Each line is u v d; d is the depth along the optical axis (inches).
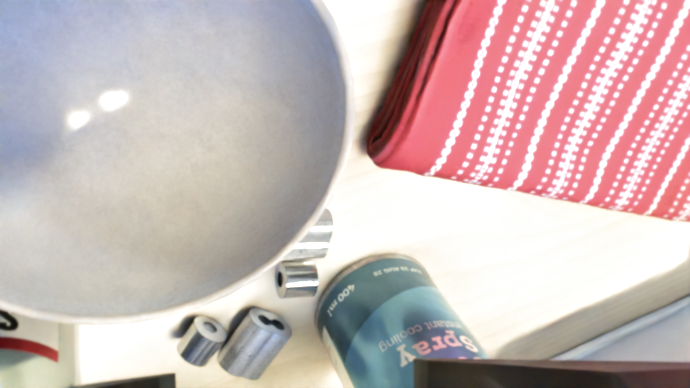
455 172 11.09
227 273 8.49
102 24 8.05
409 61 10.04
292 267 11.15
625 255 15.35
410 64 9.92
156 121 8.93
